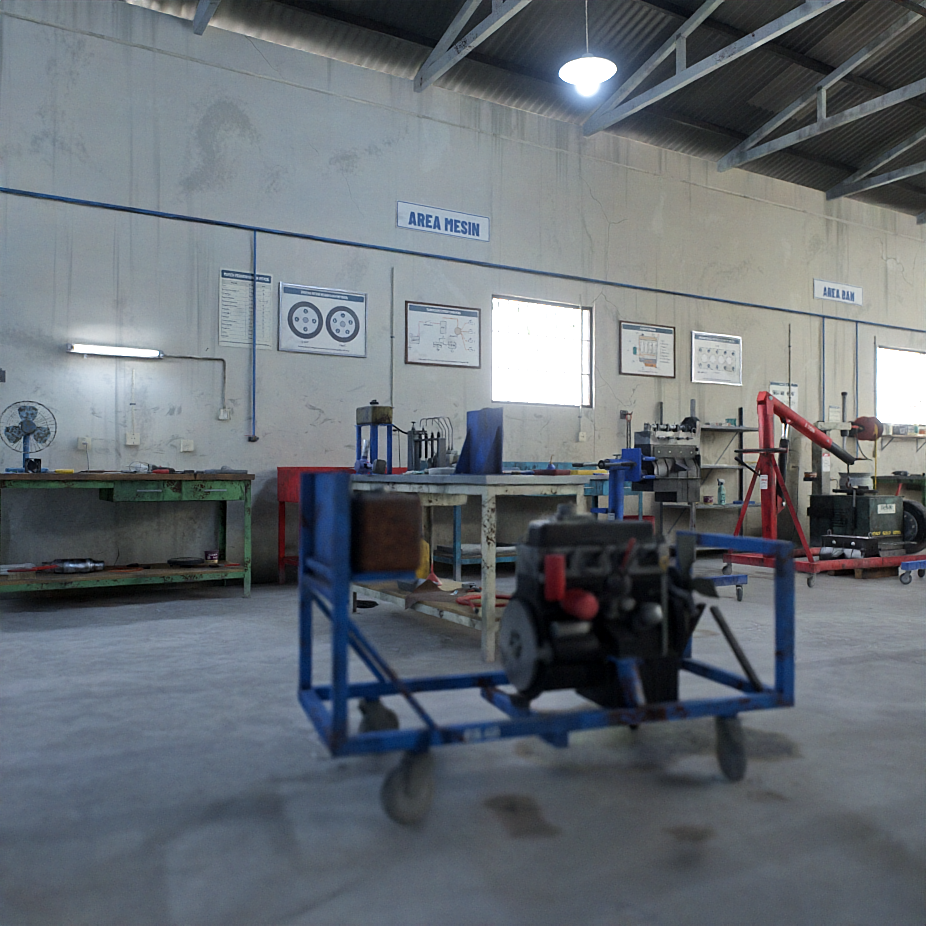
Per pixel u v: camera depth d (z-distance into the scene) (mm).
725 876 1788
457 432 7422
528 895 1704
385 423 4968
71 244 5847
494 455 3938
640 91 7928
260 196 6534
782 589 2440
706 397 9003
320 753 2563
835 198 9977
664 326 8675
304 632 2472
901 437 10666
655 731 2794
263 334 6528
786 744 2664
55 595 5777
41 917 1613
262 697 3200
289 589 6172
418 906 1659
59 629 4570
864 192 10392
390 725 2571
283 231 6583
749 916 1626
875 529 8788
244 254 6466
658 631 2472
